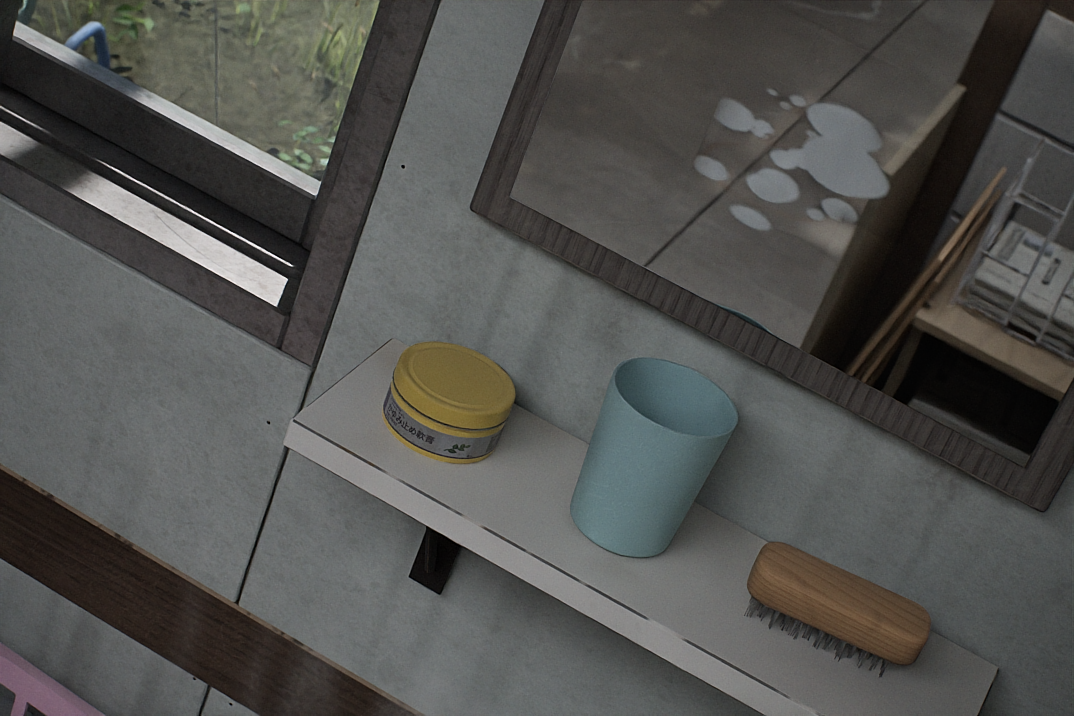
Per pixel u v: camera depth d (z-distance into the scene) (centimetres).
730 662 107.7
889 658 109.3
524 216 115.0
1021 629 114.3
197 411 131.0
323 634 133.5
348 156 120.3
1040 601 113.2
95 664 142.3
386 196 120.2
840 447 114.6
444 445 113.4
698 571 113.4
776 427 115.7
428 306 121.7
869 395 110.8
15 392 136.4
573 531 112.7
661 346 116.7
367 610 131.4
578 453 119.0
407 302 122.1
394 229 120.7
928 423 110.0
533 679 128.3
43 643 143.5
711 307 112.5
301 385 127.2
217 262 128.1
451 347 117.3
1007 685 115.8
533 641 127.3
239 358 128.3
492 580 126.8
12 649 144.9
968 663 114.4
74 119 135.5
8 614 143.9
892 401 110.4
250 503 132.0
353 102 126.9
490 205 115.5
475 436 113.6
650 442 107.9
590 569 110.4
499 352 120.9
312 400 127.3
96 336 132.0
